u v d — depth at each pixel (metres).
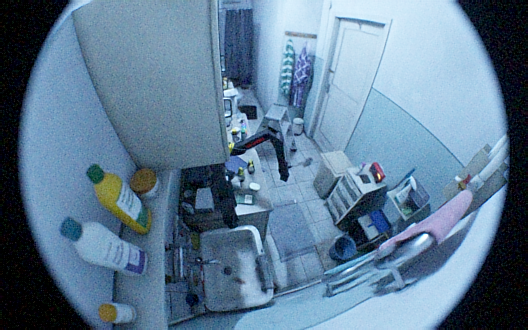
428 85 0.803
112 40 0.245
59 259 0.128
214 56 0.362
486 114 0.422
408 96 1.005
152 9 0.237
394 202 1.006
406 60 0.925
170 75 0.360
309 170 2.404
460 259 0.132
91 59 0.248
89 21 0.185
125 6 0.206
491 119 0.394
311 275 1.373
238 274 0.899
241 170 1.063
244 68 3.988
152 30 0.270
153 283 0.285
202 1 0.260
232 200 0.617
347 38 1.601
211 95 0.433
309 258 1.506
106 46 0.247
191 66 0.362
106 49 0.252
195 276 0.716
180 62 0.346
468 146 0.575
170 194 0.838
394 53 1.013
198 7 0.268
